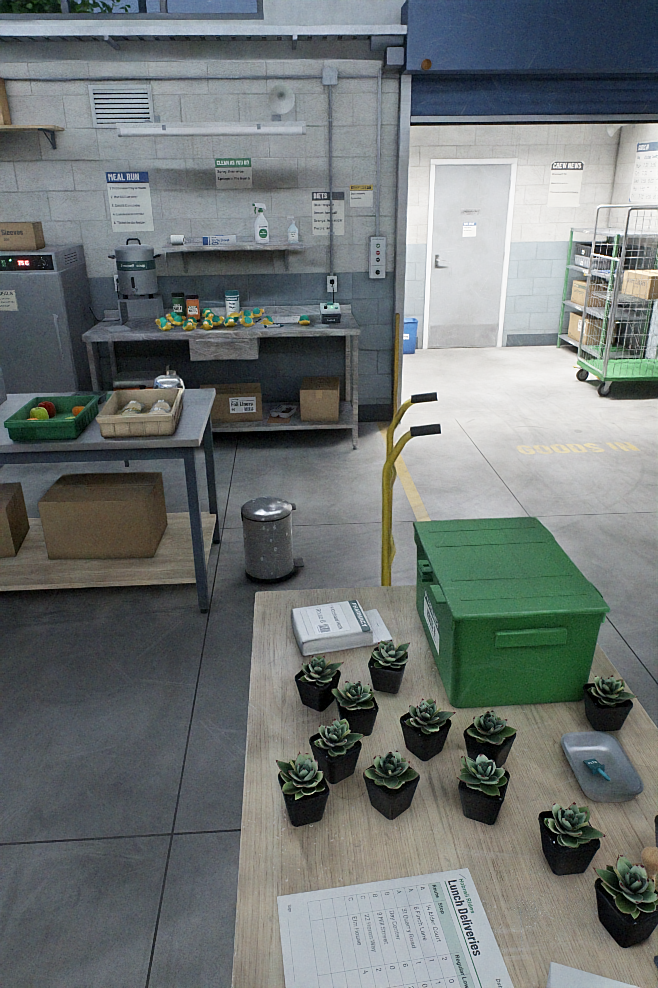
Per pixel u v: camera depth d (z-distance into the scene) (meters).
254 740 1.270
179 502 4.412
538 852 1.049
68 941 1.836
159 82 4.829
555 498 4.393
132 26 4.473
